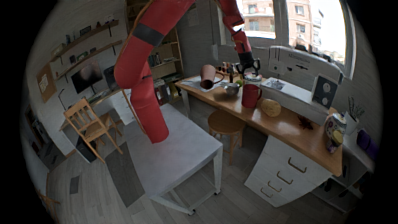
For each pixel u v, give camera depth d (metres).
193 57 1.701
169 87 2.081
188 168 0.334
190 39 1.527
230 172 0.981
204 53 1.469
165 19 0.193
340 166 0.159
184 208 0.499
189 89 0.781
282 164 0.417
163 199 0.309
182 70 1.970
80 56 0.819
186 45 1.676
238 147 1.203
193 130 0.471
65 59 0.688
